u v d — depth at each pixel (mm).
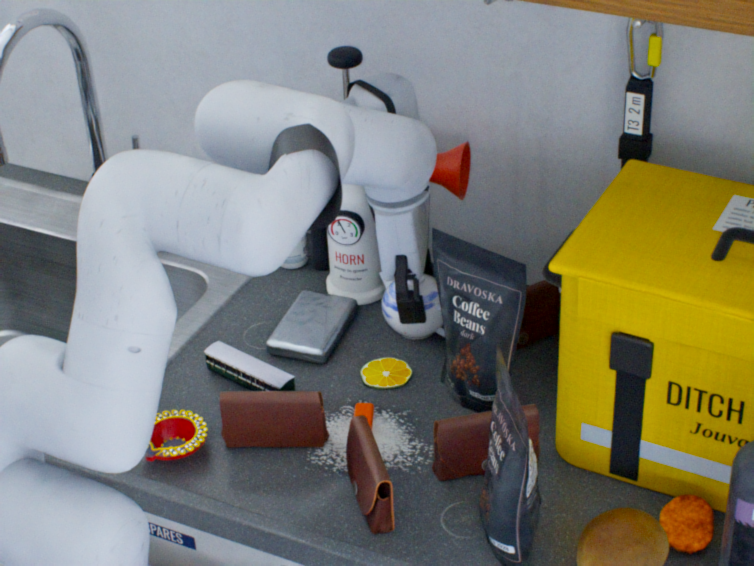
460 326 1611
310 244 1971
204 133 1291
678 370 1438
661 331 1412
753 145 1614
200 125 1293
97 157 1956
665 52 1601
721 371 1413
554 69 1676
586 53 1646
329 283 1867
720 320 1371
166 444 1637
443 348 1767
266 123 1260
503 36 1683
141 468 1612
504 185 1798
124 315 1171
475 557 1477
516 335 1587
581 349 1484
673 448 1495
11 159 2185
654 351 1440
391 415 1667
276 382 1675
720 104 1605
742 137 1615
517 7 1654
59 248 2031
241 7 1832
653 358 1445
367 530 1516
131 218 1200
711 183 1550
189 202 1196
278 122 1256
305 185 1221
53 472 1244
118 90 2007
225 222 1182
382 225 1651
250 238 1178
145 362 1187
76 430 1185
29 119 2120
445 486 1565
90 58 1881
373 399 1692
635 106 1602
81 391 1182
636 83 1591
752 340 1366
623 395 1487
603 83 1657
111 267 1171
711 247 1450
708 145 1639
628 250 1452
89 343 1178
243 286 1895
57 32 2000
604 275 1419
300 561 1504
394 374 1725
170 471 1605
